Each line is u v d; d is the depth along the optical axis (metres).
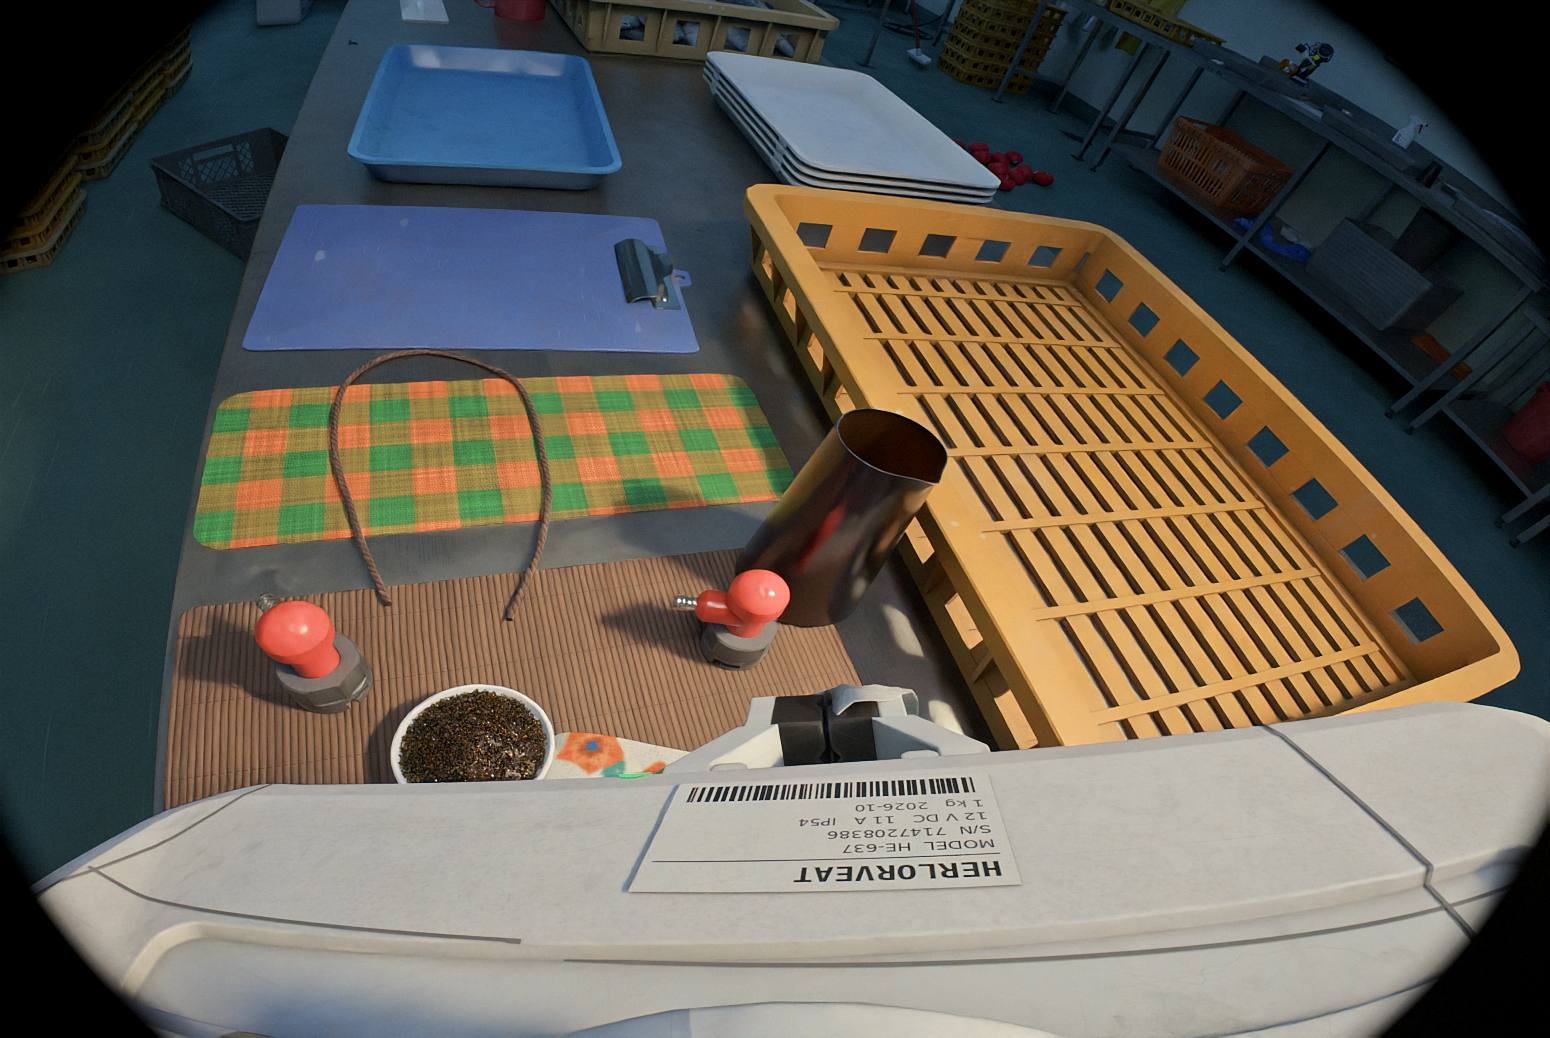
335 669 0.291
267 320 0.460
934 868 0.072
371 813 0.096
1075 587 0.460
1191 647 0.444
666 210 0.678
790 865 0.076
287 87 2.529
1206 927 0.060
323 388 0.433
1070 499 0.522
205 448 0.385
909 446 0.352
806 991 0.060
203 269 1.700
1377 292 2.738
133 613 1.102
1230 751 0.087
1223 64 3.030
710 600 0.330
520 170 0.623
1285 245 3.231
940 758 0.097
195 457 1.330
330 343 0.458
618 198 0.675
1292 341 2.908
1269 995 0.051
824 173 0.691
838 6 5.644
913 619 0.418
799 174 0.699
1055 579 0.457
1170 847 0.070
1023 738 0.370
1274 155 3.531
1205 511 0.540
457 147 0.681
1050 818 0.079
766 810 0.087
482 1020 0.059
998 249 0.787
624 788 0.097
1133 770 0.086
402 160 0.580
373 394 0.439
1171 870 0.067
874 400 0.421
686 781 0.098
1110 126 3.773
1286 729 0.091
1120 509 0.519
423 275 0.527
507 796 0.098
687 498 0.439
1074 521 0.496
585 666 0.348
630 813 0.090
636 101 0.864
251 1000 0.061
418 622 0.344
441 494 0.400
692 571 0.400
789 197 0.586
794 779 0.095
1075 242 0.704
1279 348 2.816
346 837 0.089
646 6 0.909
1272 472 0.567
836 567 0.351
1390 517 0.480
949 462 0.510
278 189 0.574
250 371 0.431
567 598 0.371
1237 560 0.512
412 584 0.356
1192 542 0.513
